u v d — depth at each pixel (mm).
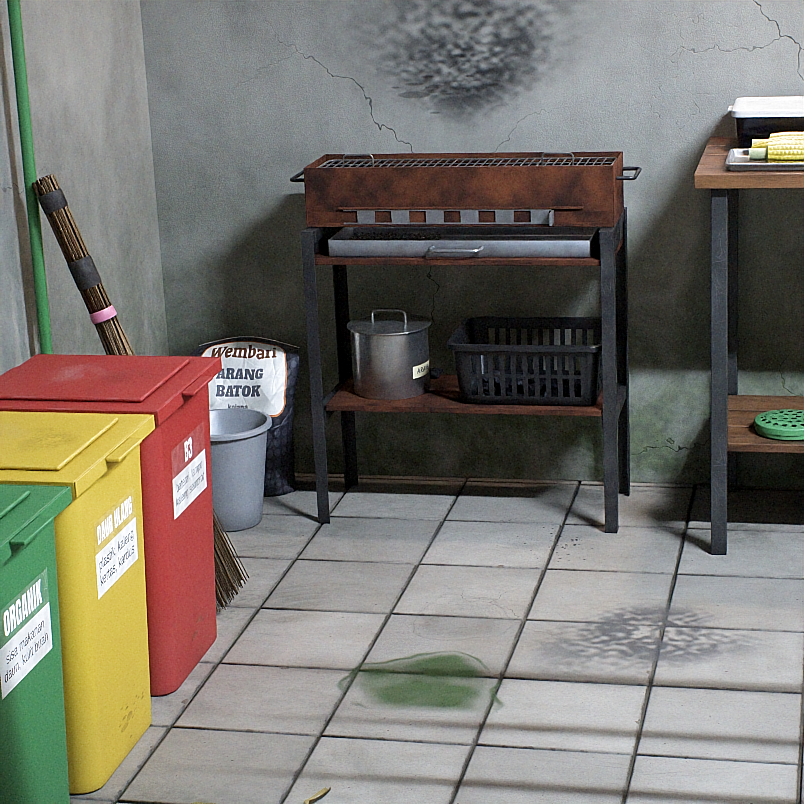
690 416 4086
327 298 4188
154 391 3135
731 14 3830
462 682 3214
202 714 3138
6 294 3461
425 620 3473
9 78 3455
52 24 3639
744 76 3859
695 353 4045
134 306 4092
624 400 3970
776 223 3929
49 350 3541
